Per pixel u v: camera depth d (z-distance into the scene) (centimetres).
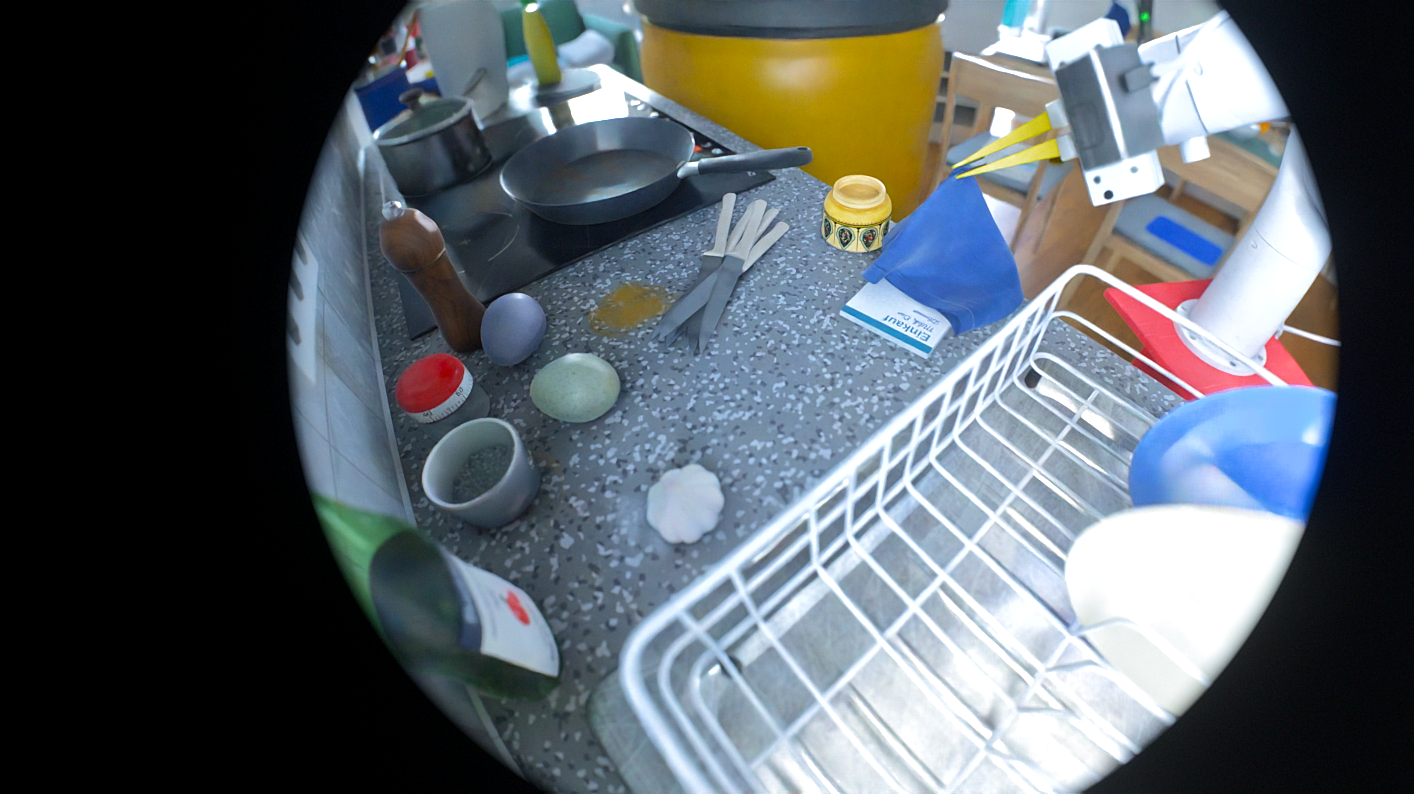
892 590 31.1
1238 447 23.3
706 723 23.6
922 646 28.7
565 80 99.6
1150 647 23.2
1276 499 22.2
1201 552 18.3
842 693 26.8
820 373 43.8
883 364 44.7
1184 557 19.2
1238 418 22.3
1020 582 31.2
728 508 34.7
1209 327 49.6
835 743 24.8
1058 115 34.6
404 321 47.8
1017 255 208.6
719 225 55.2
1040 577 31.6
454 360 36.6
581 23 287.4
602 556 31.8
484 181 68.7
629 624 28.8
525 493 33.0
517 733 23.5
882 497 33.2
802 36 102.1
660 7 103.7
